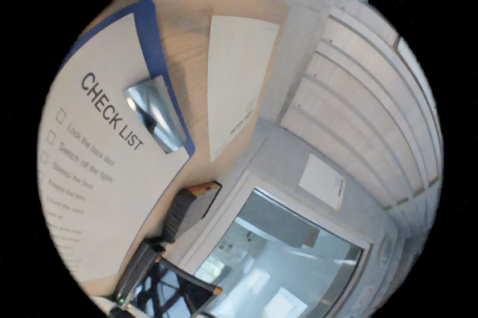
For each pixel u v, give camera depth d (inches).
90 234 2.18
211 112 7.91
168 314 4.82
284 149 26.56
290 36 12.73
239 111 11.93
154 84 2.81
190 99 5.59
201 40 3.59
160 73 3.18
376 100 11.80
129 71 2.11
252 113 15.95
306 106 22.80
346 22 5.39
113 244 3.80
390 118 11.21
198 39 3.44
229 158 18.67
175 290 6.71
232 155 19.26
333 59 11.96
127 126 3.15
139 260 6.11
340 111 17.72
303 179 24.02
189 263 16.76
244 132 18.05
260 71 10.30
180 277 7.48
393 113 9.58
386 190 18.92
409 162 10.56
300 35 11.76
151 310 4.25
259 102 16.10
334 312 9.26
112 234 3.71
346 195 23.51
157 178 6.15
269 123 29.16
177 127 4.94
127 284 4.34
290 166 25.02
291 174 24.30
